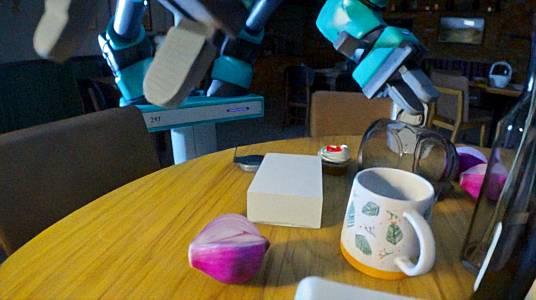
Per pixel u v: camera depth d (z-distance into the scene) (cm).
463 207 40.7
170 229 36.0
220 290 26.6
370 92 39.9
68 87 316.9
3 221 43.6
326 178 51.2
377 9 39.9
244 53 100.0
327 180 50.4
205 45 16.4
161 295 25.6
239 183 49.1
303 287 18.0
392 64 36.0
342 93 100.7
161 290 26.2
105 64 347.6
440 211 39.9
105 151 65.5
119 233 34.8
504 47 521.8
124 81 80.9
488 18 516.9
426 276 27.7
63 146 57.4
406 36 35.2
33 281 25.5
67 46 10.7
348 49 32.6
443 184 42.7
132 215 38.9
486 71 536.9
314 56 787.2
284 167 43.7
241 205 42.0
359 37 38.6
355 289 17.5
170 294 25.8
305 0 689.1
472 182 40.2
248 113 99.4
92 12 10.8
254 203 36.6
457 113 239.0
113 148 67.2
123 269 28.7
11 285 24.2
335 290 17.4
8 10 241.2
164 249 32.2
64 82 311.7
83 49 321.6
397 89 37.2
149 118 80.7
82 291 25.2
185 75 16.2
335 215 39.4
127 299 24.9
